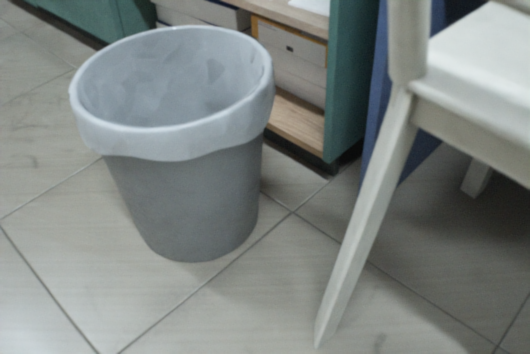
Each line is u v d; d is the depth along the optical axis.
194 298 0.735
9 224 0.862
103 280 0.764
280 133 0.907
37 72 1.282
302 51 0.874
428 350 0.653
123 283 0.759
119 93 0.752
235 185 0.688
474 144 0.366
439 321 0.685
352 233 0.522
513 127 0.323
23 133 1.072
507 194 0.869
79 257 0.801
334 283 0.582
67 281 0.764
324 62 0.849
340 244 0.803
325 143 0.823
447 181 0.902
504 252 0.771
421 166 0.936
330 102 0.760
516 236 0.794
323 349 0.664
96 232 0.842
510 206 0.846
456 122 0.370
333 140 0.816
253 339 0.680
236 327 0.696
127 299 0.737
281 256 0.789
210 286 0.751
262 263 0.780
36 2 1.428
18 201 0.907
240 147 0.644
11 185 0.942
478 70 0.379
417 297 0.718
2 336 0.689
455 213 0.841
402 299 0.717
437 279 0.741
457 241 0.794
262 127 0.640
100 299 0.737
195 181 0.638
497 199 0.861
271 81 0.637
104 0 1.088
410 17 0.330
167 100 0.819
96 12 1.152
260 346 0.672
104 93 0.721
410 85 0.373
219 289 0.746
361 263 0.559
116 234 0.837
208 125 0.566
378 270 0.759
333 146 0.826
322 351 0.662
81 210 0.883
